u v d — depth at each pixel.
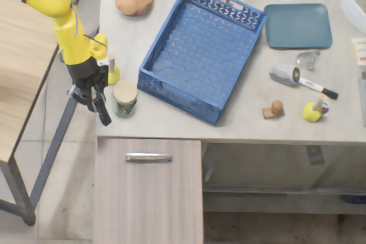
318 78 2.184
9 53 2.302
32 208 2.773
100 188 2.025
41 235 2.911
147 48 2.199
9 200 2.962
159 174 2.049
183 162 2.065
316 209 2.890
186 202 2.020
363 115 2.119
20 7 2.368
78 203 2.969
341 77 2.188
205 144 2.172
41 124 3.097
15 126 2.206
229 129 2.107
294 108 2.142
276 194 2.873
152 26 2.229
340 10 2.280
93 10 3.326
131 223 1.990
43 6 1.670
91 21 3.303
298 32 2.238
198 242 1.977
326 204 2.900
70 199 2.974
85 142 3.078
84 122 3.109
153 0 2.192
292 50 2.217
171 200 2.020
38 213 2.950
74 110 3.015
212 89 2.154
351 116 2.139
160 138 2.098
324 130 2.118
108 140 2.082
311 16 2.263
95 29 3.288
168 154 2.033
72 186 2.996
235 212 2.982
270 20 2.251
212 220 2.965
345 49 2.226
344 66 2.203
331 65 2.203
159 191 2.029
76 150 3.058
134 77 2.159
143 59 2.184
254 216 2.979
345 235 2.964
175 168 2.057
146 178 2.042
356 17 2.219
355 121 2.134
